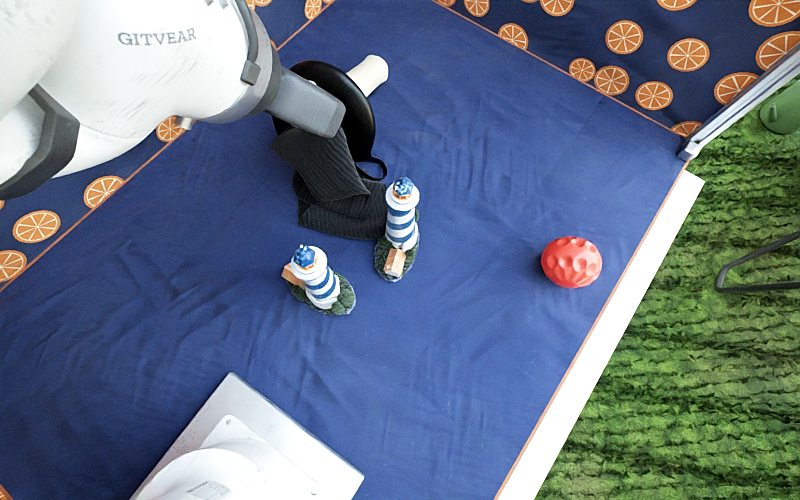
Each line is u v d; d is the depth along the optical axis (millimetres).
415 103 569
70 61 152
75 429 413
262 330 452
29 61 107
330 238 494
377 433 417
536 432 422
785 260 1470
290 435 403
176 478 323
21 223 440
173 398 426
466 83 583
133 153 505
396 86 579
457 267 483
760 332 1374
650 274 486
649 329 1371
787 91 1587
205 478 318
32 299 461
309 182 466
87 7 142
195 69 180
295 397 428
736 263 1389
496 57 602
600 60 547
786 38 406
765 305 1406
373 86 533
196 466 327
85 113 171
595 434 1252
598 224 506
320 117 286
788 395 1302
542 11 545
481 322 459
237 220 500
